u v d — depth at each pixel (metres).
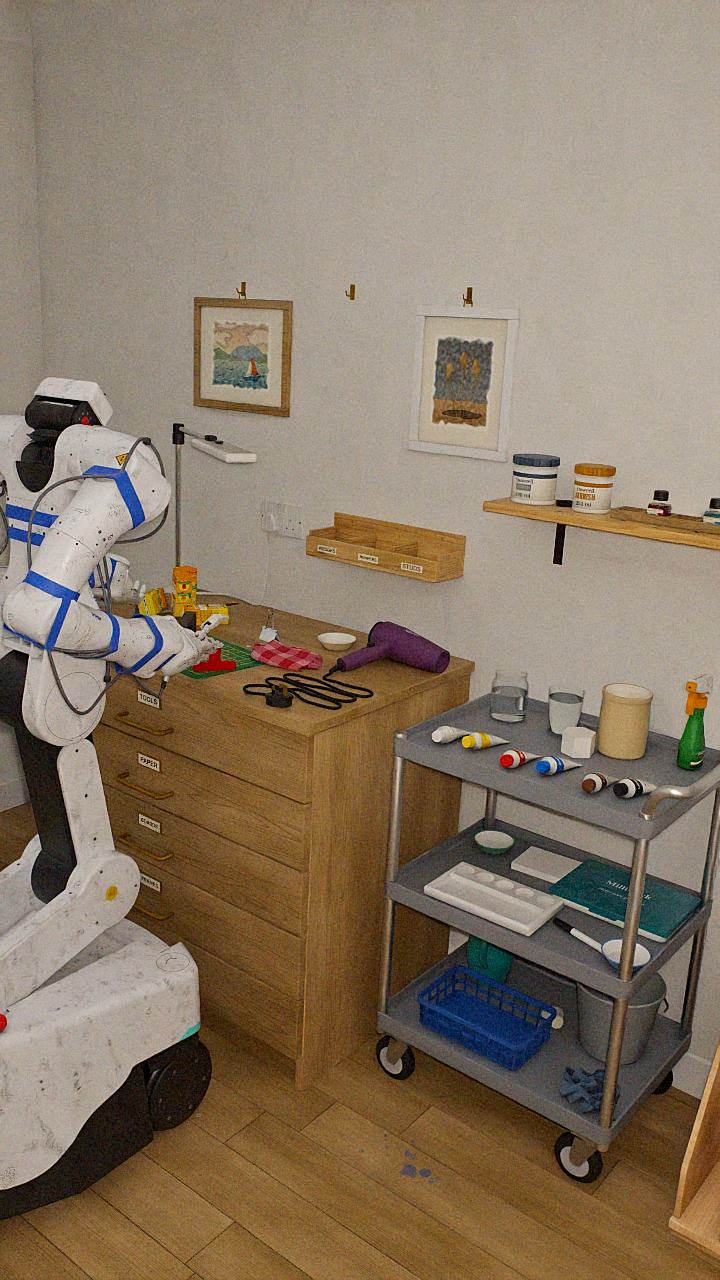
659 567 2.218
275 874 2.234
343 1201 2.059
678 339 2.104
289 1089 2.350
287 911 2.233
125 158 2.951
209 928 2.405
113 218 3.026
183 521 3.086
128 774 2.478
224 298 2.805
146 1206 2.024
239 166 2.707
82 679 1.964
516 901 2.215
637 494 2.218
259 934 2.302
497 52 2.222
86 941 2.110
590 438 2.258
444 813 2.579
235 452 2.407
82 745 2.041
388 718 2.303
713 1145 2.081
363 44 2.416
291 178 2.613
